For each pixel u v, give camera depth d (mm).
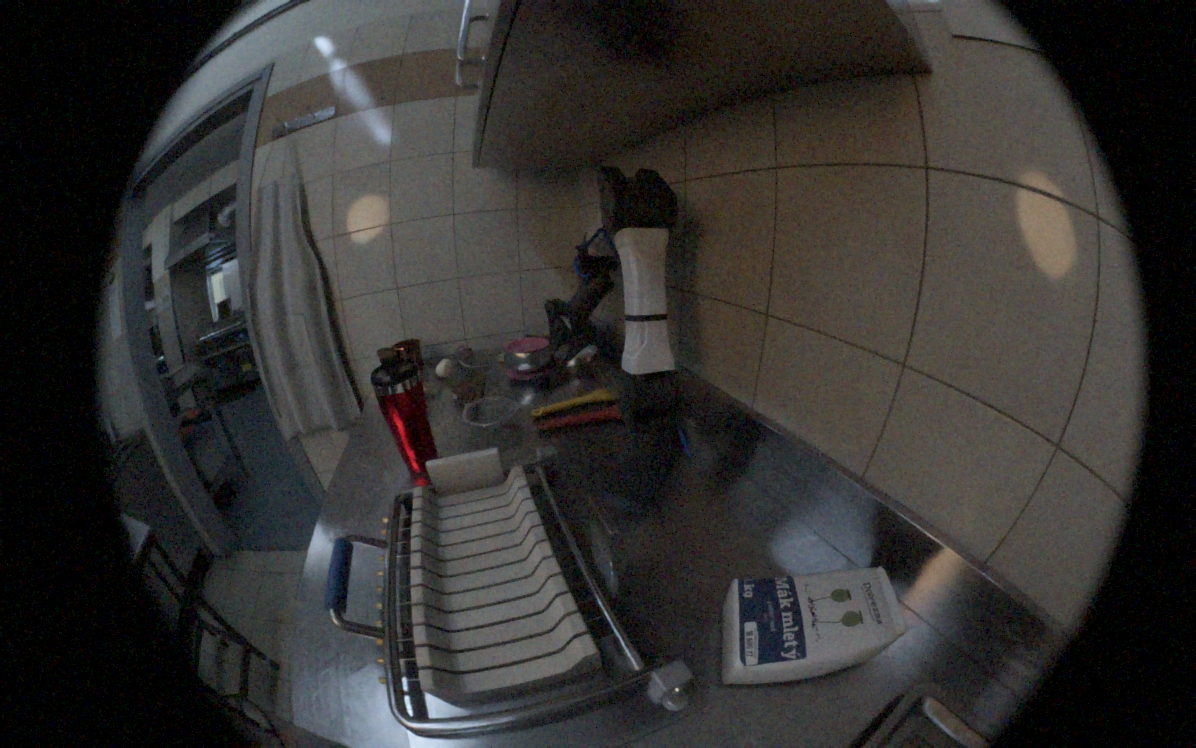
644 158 601
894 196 216
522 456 511
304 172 535
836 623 175
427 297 891
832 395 341
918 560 204
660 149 546
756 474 442
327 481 881
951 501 196
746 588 234
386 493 394
